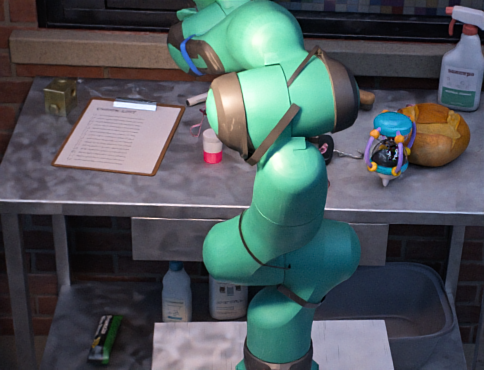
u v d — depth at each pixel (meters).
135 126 2.660
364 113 2.791
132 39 2.804
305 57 1.670
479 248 3.221
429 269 3.051
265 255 1.799
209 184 2.481
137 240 2.456
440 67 2.861
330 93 1.635
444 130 2.561
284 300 1.925
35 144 2.575
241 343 2.215
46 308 3.266
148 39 2.810
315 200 1.678
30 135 2.606
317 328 2.267
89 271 3.206
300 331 1.943
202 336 2.225
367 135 2.702
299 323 1.929
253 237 1.790
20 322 2.580
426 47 2.870
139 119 2.689
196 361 2.164
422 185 2.531
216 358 2.174
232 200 2.434
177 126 2.682
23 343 2.613
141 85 2.840
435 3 2.881
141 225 2.436
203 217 2.427
